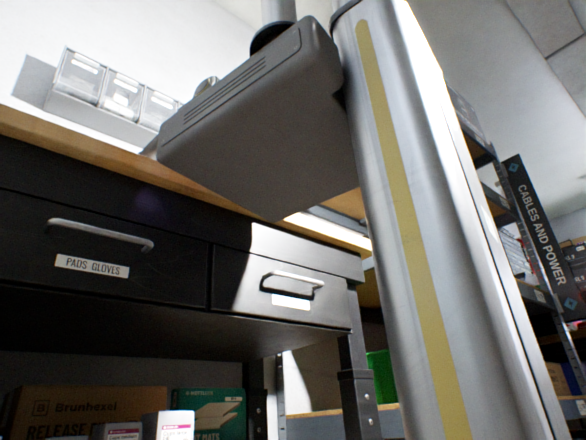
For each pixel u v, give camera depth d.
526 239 1.981
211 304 0.666
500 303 0.312
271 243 0.824
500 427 0.265
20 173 0.547
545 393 0.325
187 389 0.957
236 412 1.020
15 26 1.210
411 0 2.088
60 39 1.300
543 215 1.946
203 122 0.523
